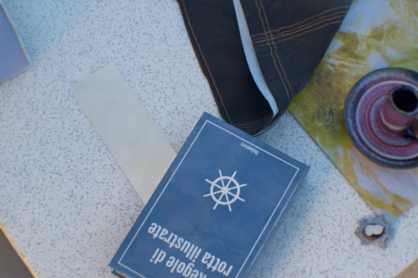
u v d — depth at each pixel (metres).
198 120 0.918
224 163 0.901
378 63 0.976
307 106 0.959
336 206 0.921
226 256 0.868
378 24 0.993
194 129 0.915
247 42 0.982
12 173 0.939
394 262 0.899
